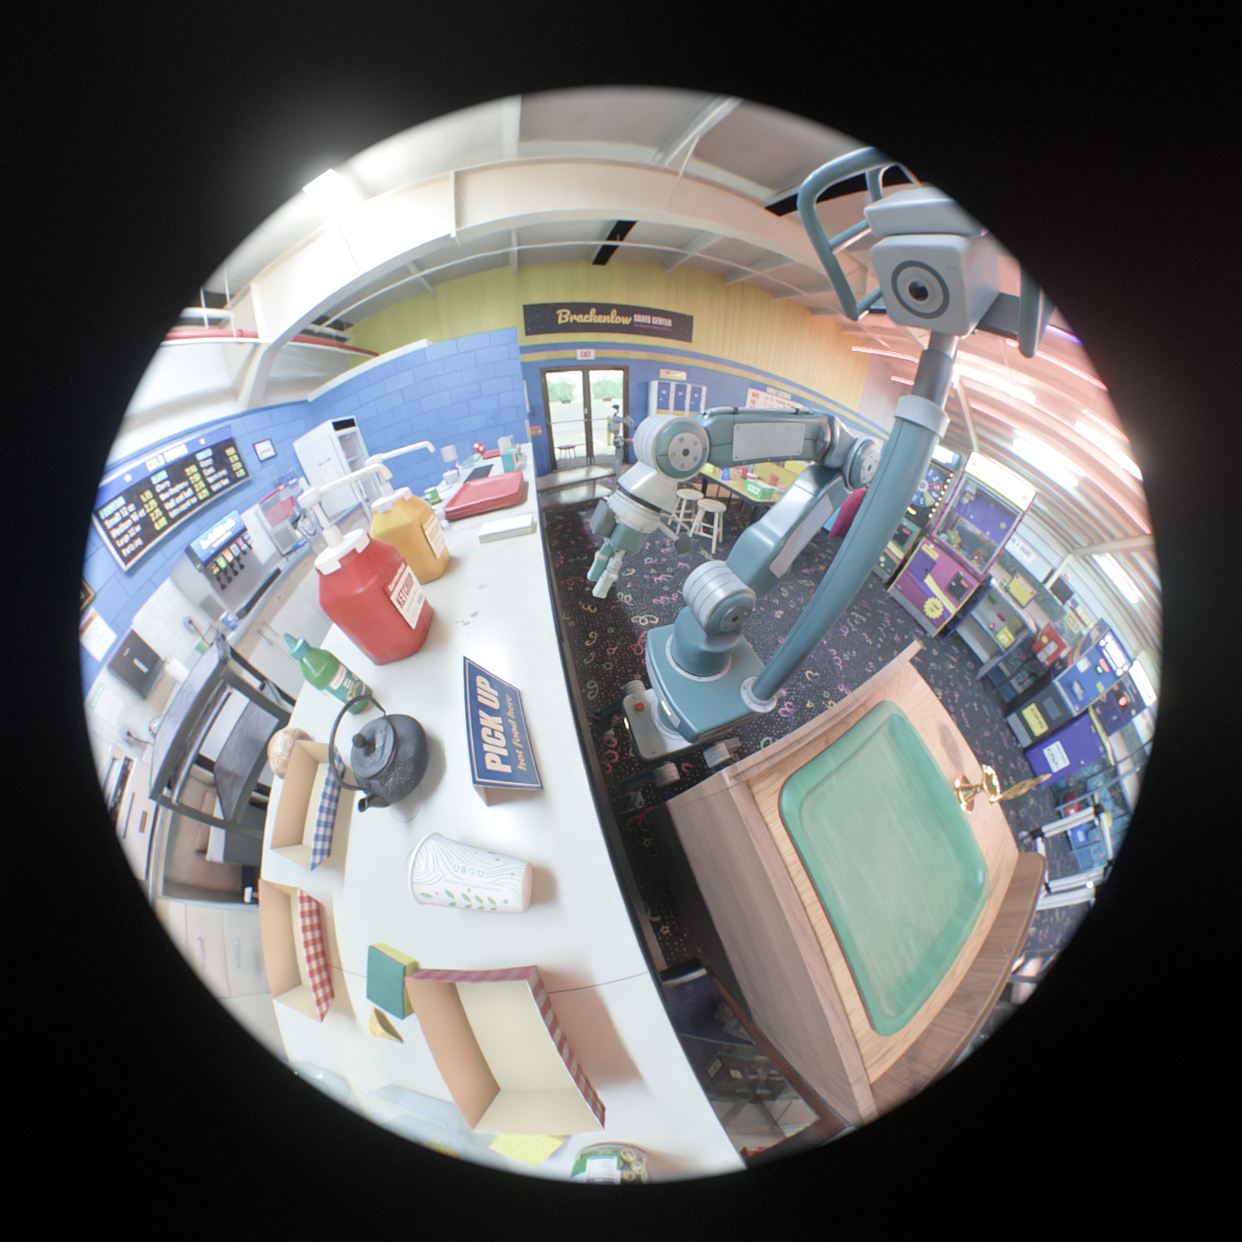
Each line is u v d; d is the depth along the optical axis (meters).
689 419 0.202
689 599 0.470
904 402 0.105
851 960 0.081
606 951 0.148
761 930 0.154
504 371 2.044
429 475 2.612
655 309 2.722
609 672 1.546
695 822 0.317
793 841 0.190
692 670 0.543
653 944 0.629
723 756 0.827
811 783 0.225
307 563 1.270
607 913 0.177
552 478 2.935
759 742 1.226
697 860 0.341
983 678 1.269
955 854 0.112
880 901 0.122
